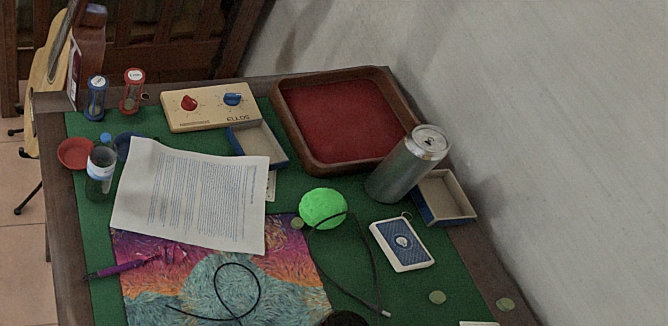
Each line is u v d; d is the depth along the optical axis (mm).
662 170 839
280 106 1211
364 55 1434
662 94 833
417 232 1095
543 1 989
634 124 869
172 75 2295
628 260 891
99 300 1011
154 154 1157
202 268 1046
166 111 1223
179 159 1173
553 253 1000
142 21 1984
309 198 1060
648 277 867
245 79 1289
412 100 1285
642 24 852
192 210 1109
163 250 1051
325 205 1041
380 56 1378
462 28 1147
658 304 858
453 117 1179
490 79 1093
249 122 1196
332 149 1181
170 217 1100
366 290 1032
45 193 1126
